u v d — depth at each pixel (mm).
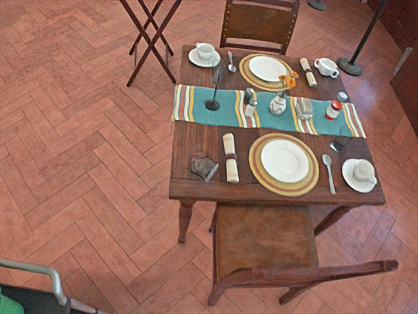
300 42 3081
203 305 1482
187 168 1103
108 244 1614
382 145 2331
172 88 2406
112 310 1404
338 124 1338
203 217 1788
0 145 1890
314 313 1501
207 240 1705
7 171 1782
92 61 2506
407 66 2601
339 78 1557
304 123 1311
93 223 1674
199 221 1770
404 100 2660
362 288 1605
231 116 1280
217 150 1167
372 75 2928
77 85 2313
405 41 3300
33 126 2023
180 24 2994
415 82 2483
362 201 1103
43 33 2704
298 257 1234
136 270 1550
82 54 2552
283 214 1349
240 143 1201
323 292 1578
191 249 1662
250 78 1441
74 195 1760
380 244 1792
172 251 1641
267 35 1796
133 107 2238
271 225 1314
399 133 2452
